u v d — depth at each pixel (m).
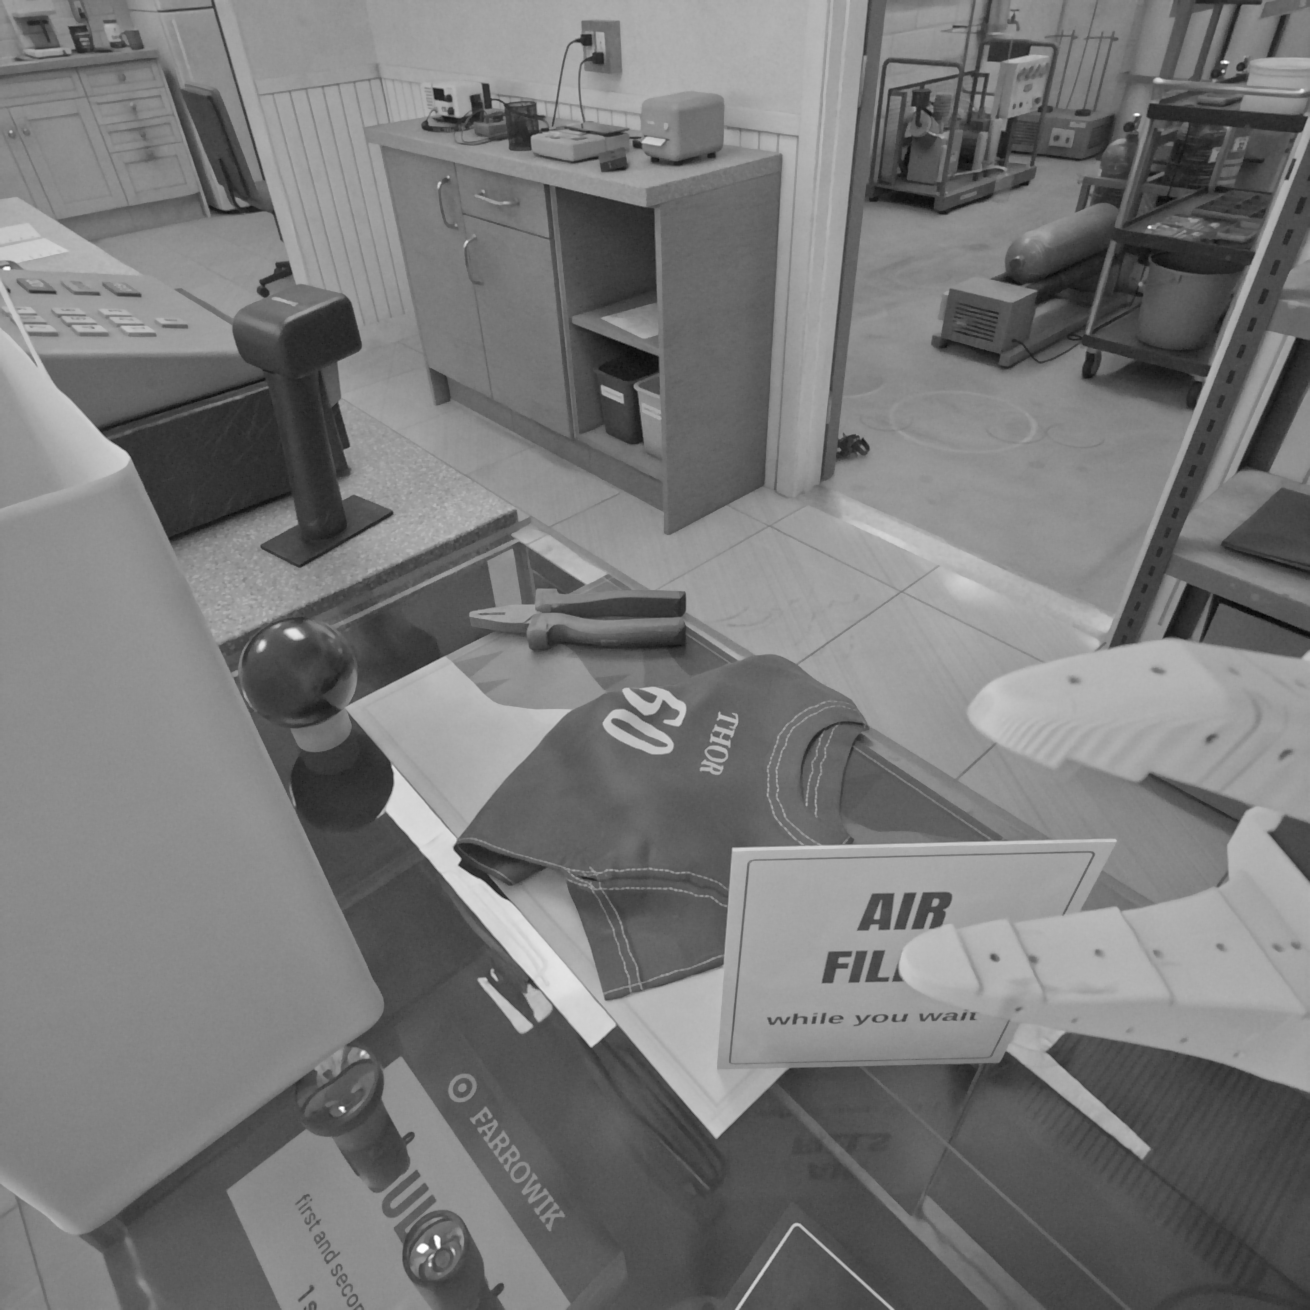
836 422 2.586
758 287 2.273
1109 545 2.369
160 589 0.251
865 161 2.143
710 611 2.218
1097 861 0.296
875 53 1.998
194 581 0.718
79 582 0.236
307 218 3.322
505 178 2.312
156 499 0.738
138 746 0.270
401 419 3.181
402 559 0.731
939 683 1.976
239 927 0.332
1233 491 1.588
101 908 0.288
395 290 3.682
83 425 0.270
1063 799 1.707
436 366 3.103
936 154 5.010
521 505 2.666
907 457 2.797
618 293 2.499
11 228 1.680
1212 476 1.718
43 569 0.229
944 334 3.403
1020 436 2.875
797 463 2.557
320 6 3.032
